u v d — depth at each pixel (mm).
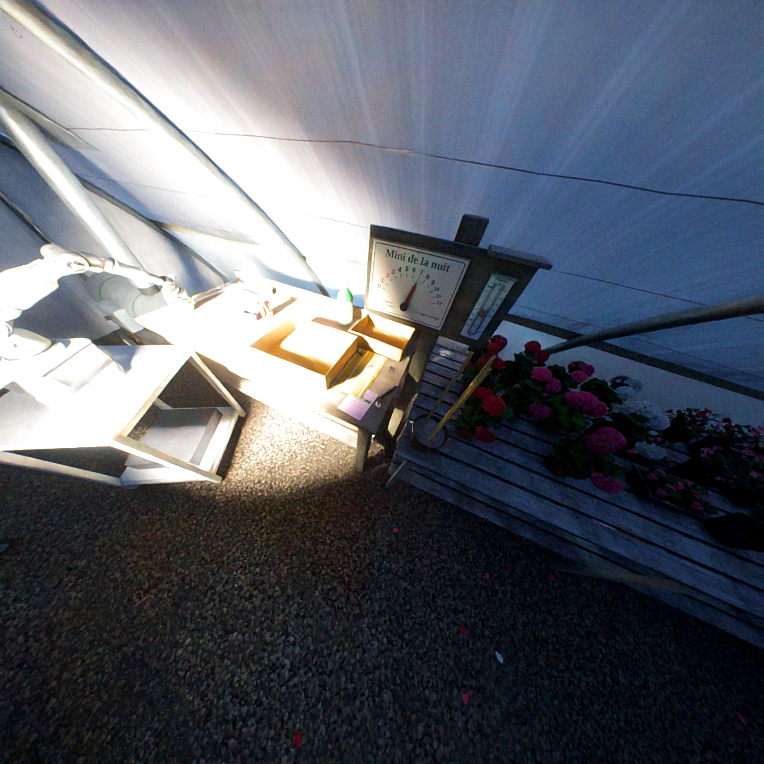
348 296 978
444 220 640
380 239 545
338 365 802
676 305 620
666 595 850
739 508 700
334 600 906
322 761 628
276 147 572
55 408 660
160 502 1086
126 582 860
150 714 649
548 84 275
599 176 365
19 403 656
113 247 1129
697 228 389
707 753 696
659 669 837
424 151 443
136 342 1743
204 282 2470
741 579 547
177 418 1207
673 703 774
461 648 839
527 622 912
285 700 704
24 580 819
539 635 885
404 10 251
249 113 484
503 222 561
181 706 668
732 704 781
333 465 1353
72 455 1189
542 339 1228
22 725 603
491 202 511
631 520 638
